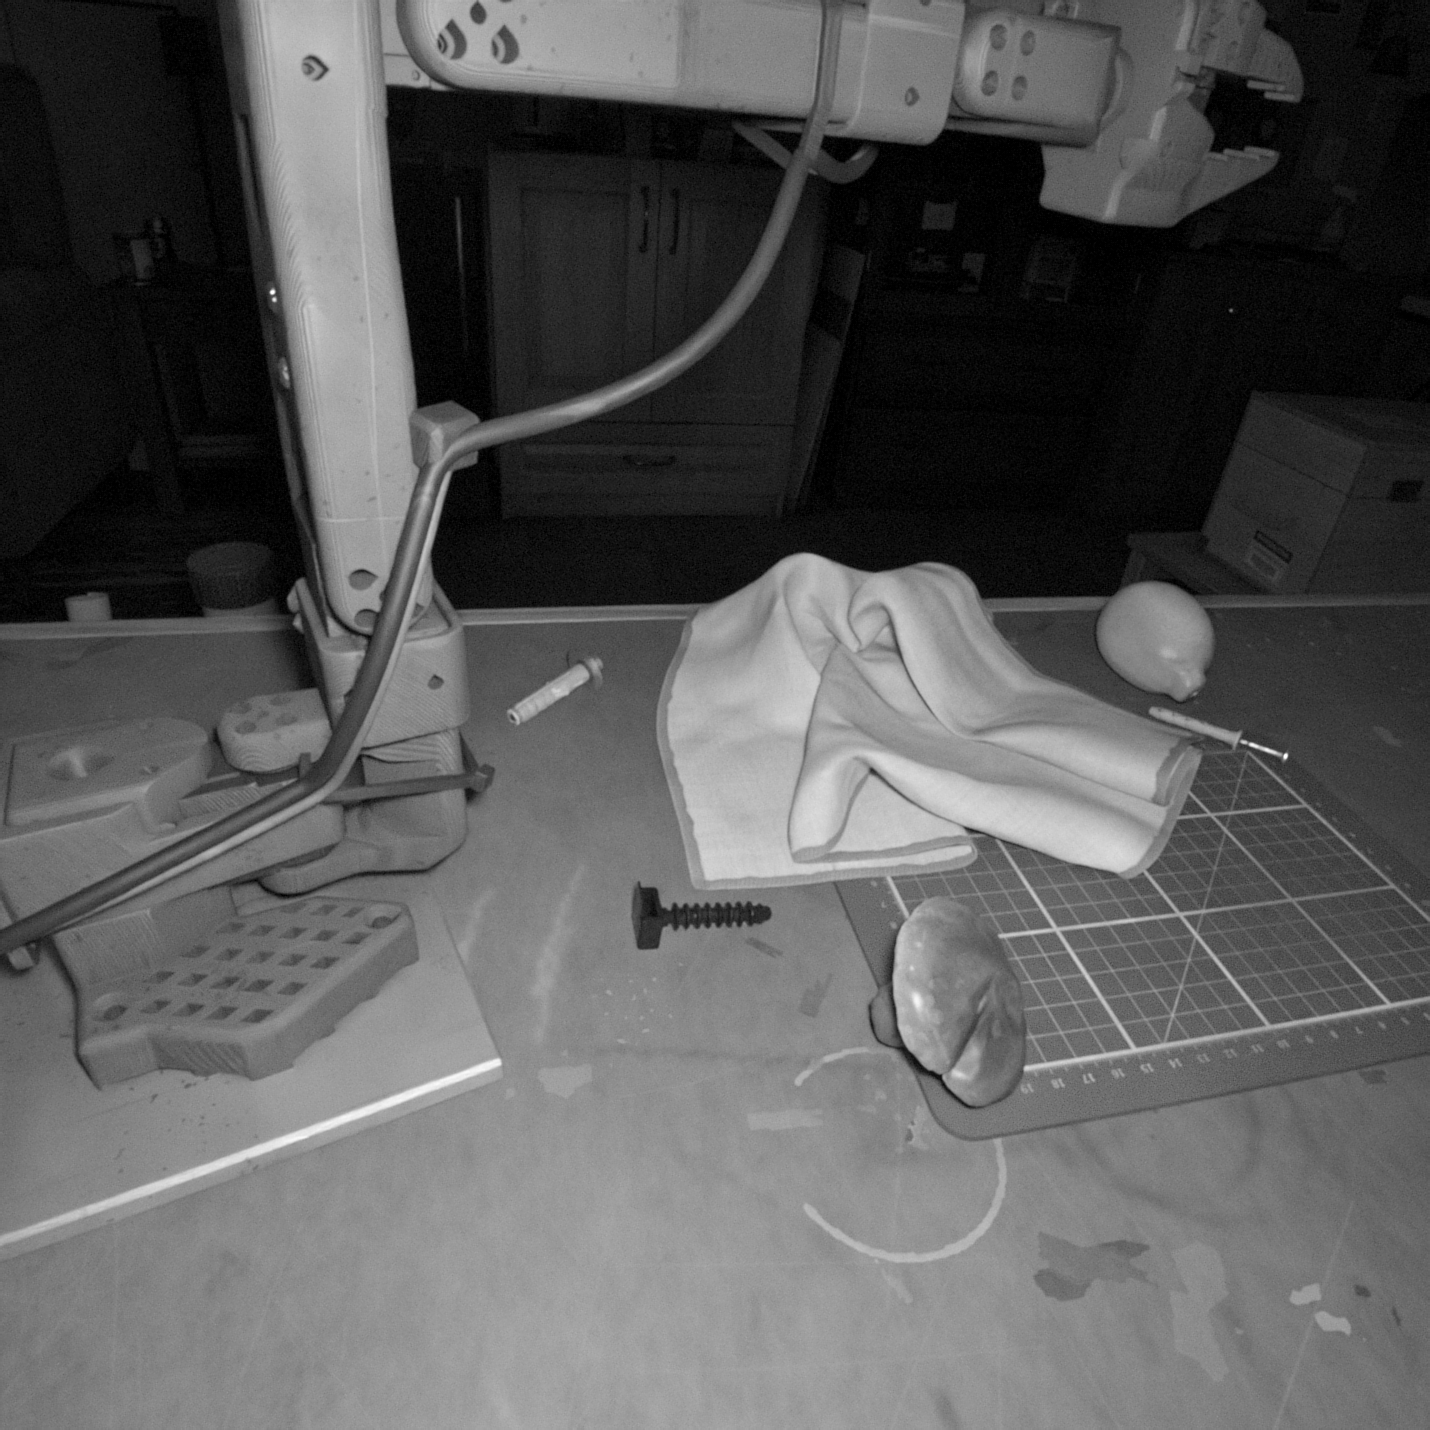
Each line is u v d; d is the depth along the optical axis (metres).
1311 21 2.586
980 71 0.217
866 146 0.261
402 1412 0.182
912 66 0.208
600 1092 0.249
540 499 2.537
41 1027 0.239
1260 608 0.559
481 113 2.342
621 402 0.198
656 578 2.282
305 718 0.241
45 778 0.216
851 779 0.351
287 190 0.162
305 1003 0.235
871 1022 0.276
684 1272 0.211
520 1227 0.217
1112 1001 0.286
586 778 0.365
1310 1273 0.219
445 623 0.234
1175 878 0.338
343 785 0.335
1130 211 0.279
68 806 0.211
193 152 2.254
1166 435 2.797
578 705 0.408
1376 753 0.428
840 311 2.503
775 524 2.645
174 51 2.112
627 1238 0.217
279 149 0.160
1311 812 0.379
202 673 0.406
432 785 0.252
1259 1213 0.232
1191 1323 0.208
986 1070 0.238
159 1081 0.230
